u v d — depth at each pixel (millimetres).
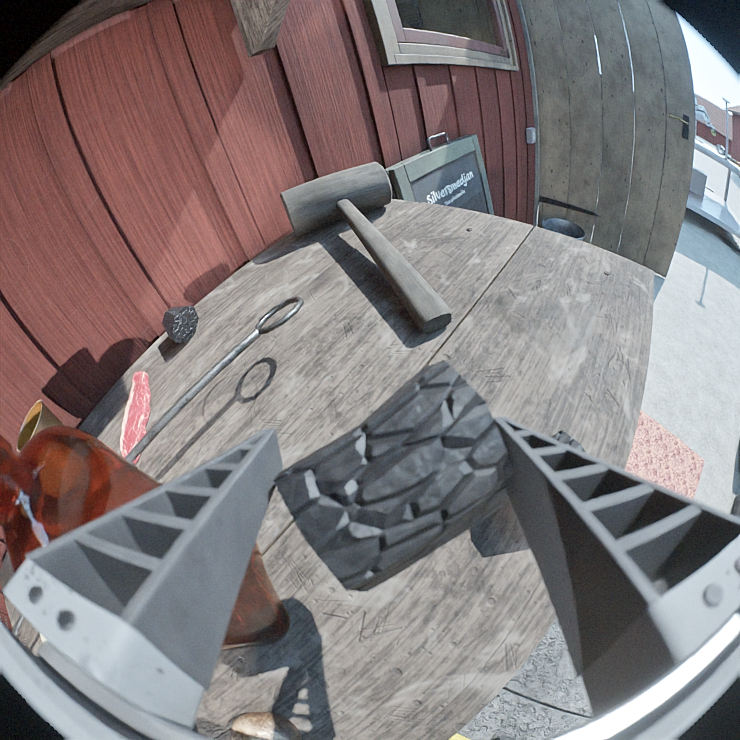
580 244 357
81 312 320
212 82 294
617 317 270
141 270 370
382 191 462
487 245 385
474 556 179
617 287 296
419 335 307
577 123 1080
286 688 136
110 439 311
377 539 74
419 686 129
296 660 151
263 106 382
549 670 528
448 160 737
